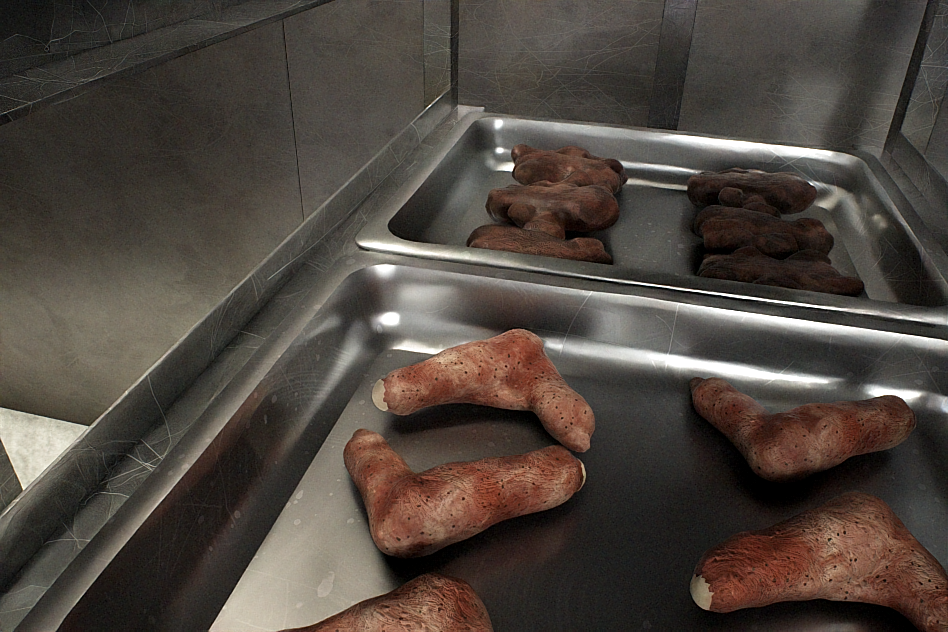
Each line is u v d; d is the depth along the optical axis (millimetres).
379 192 454
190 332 278
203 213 874
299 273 361
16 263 995
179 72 782
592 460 303
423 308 371
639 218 517
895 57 613
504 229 427
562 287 349
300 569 252
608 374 352
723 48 644
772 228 447
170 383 268
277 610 237
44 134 868
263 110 783
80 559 205
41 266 986
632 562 258
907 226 424
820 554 233
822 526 237
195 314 963
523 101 712
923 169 480
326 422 317
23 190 922
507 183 568
